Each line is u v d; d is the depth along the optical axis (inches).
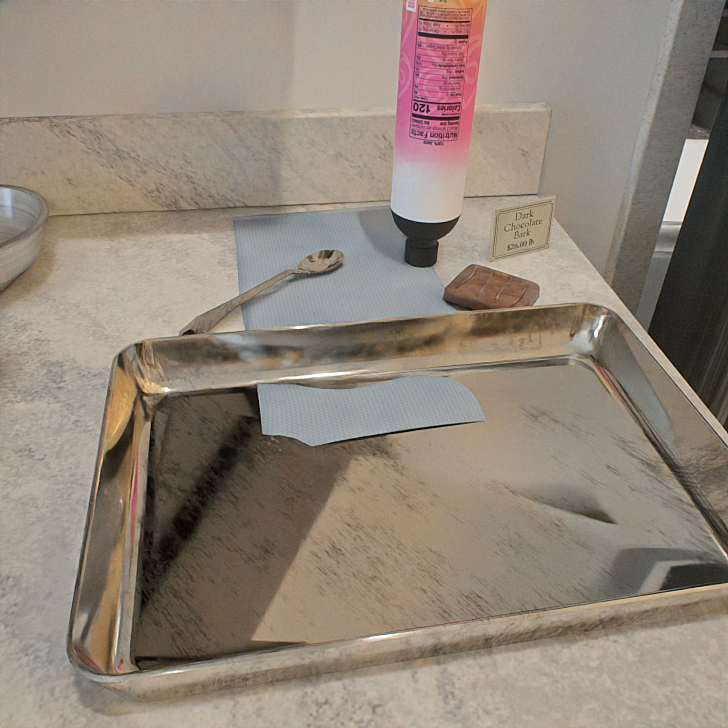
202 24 22.14
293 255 22.24
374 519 13.74
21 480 14.61
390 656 11.05
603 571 12.89
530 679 11.41
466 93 18.52
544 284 21.26
